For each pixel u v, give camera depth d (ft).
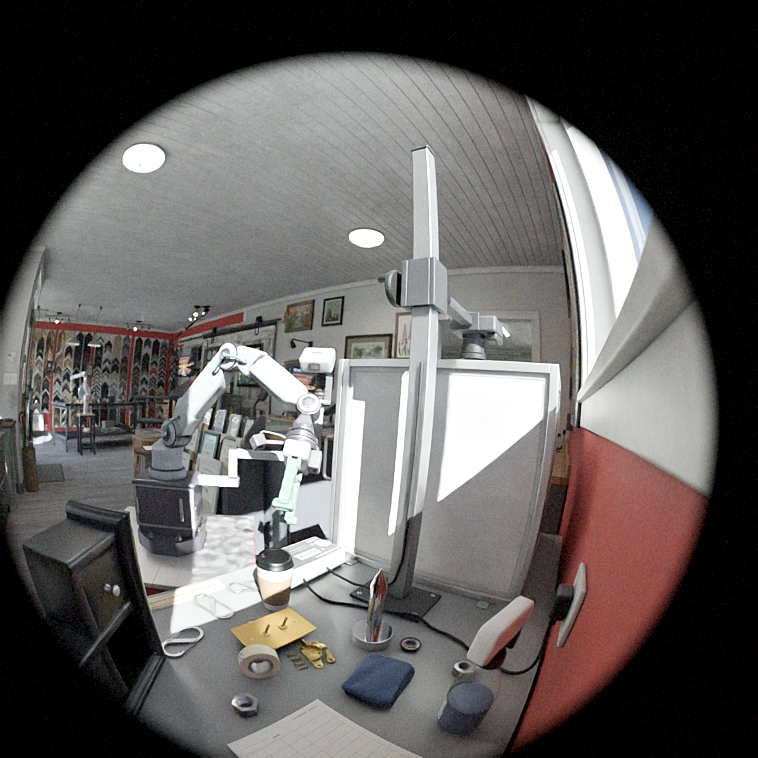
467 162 4.938
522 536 1.714
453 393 1.995
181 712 0.741
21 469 7.077
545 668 0.966
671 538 0.282
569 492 3.579
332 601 1.803
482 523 1.875
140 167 4.305
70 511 0.908
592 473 1.521
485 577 1.839
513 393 1.764
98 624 0.695
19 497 6.433
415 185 1.725
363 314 13.625
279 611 1.552
